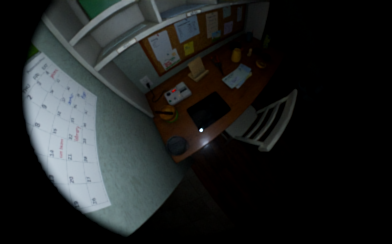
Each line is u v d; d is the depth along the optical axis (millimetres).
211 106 570
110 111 289
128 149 252
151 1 213
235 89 590
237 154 877
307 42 777
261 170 644
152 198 161
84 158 100
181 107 633
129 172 183
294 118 759
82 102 174
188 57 756
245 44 816
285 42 1364
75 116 133
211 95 611
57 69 118
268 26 1189
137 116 487
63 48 155
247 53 739
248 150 853
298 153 489
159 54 611
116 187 116
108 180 115
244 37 890
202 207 598
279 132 257
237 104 532
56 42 125
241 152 873
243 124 696
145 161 281
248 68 638
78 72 206
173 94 665
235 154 886
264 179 559
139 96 607
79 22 224
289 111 277
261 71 596
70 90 147
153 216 585
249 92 545
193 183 822
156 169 297
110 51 273
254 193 506
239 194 574
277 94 1061
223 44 891
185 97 648
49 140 54
